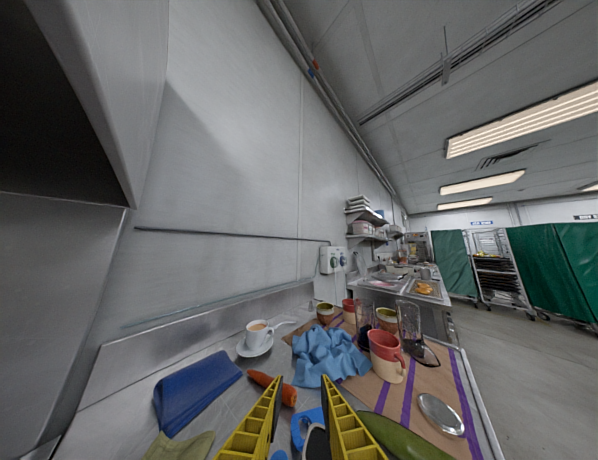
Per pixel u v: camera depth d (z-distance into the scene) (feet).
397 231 9.207
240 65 2.539
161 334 1.433
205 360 1.376
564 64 4.774
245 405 1.085
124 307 1.339
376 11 3.527
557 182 12.318
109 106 0.382
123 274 1.350
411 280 5.221
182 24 1.975
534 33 4.086
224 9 2.460
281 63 3.380
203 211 1.843
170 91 1.767
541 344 6.900
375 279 4.923
